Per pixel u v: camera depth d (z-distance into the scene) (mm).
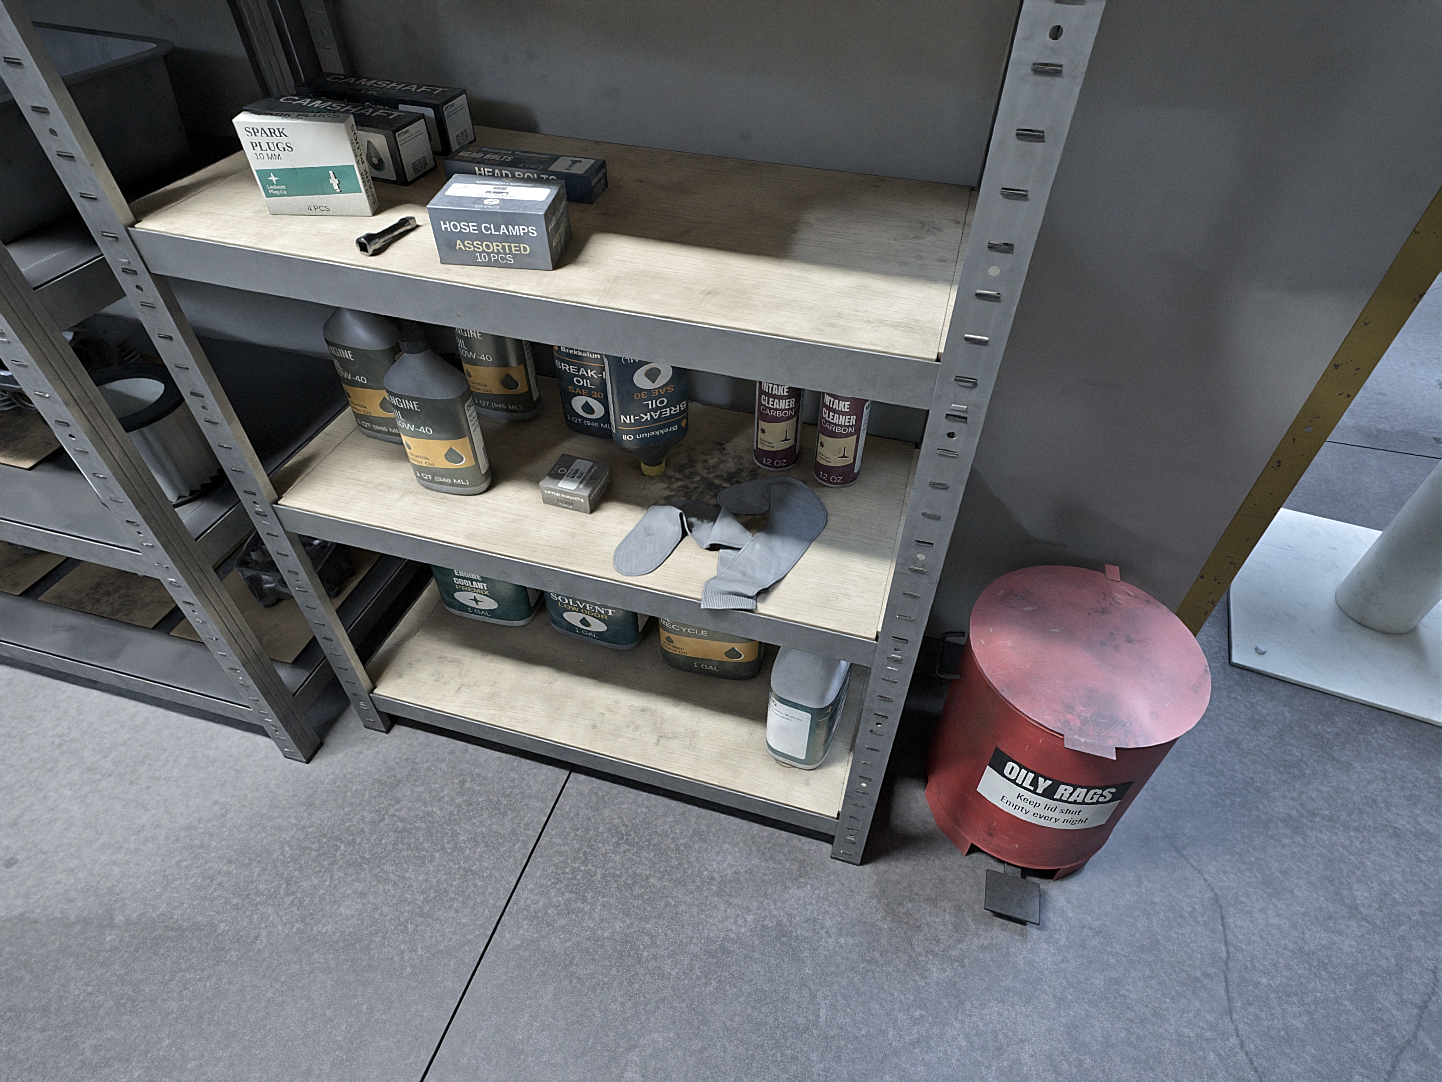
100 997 1164
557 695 1387
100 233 838
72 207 976
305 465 1143
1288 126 852
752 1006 1161
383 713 1439
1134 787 1117
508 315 766
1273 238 923
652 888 1276
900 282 775
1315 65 814
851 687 1409
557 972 1189
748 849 1323
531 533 1053
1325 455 2091
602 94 1019
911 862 1313
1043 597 1172
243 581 1529
